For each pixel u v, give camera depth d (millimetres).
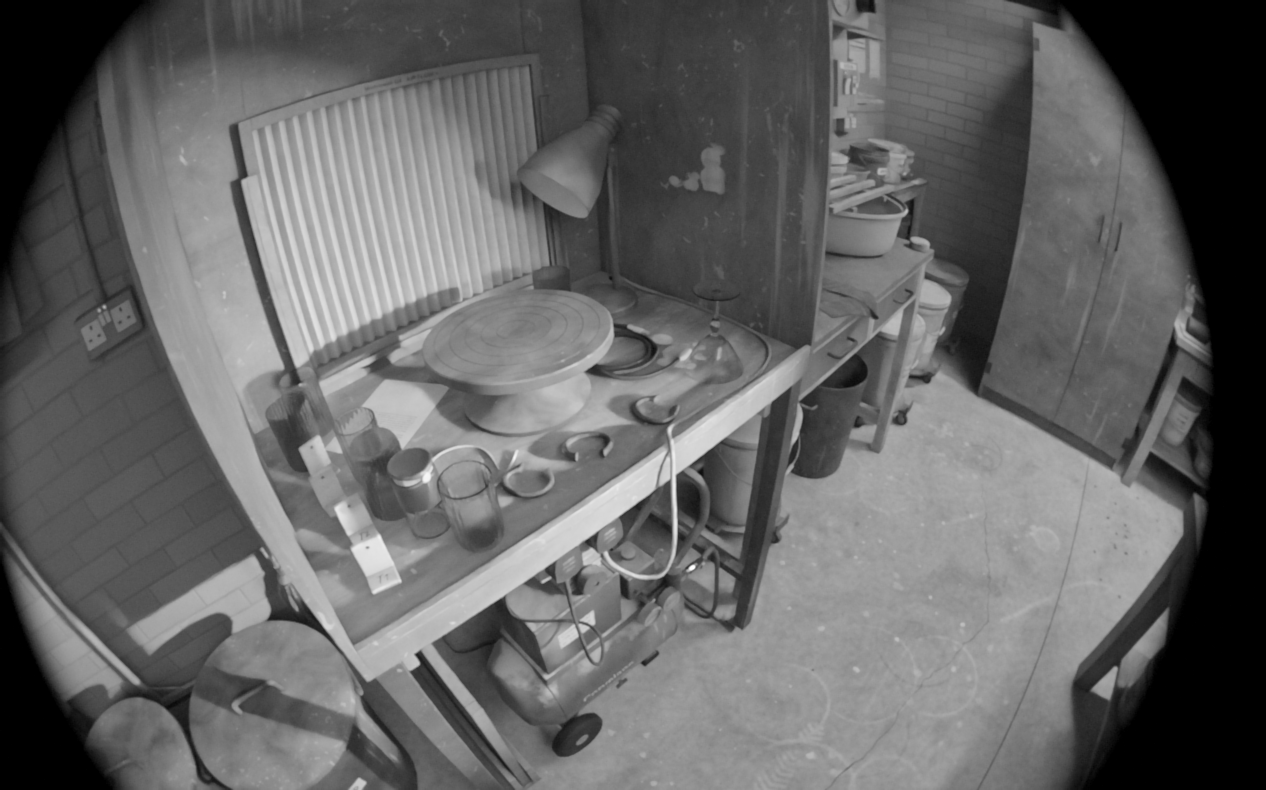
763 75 767
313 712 836
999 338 2061
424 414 909
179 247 578
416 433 870
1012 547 1562
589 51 1013
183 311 400
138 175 277
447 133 917
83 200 588
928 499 1818
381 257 944
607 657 1155
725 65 809
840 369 1956
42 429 656
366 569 626
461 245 1035
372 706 1340
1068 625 1239
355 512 680
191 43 516
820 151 768
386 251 935
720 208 984
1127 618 895
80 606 797
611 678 1170
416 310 1033
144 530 911
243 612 1178
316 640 978
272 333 858
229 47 568
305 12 624
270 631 986
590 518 715
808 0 626
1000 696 1135
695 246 1078
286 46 637
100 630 851
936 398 2306
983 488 1816
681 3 793
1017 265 1839
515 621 1019
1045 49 1220
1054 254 1661
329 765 757
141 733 706
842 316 1177
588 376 967
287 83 675
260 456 770
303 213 802
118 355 762
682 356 978
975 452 1985
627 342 1052
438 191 952
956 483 1861
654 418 846
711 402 872
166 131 564
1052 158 1468
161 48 481
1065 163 1426
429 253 1003
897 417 2168
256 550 1157
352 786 849
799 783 1094
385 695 1373
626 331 1070
